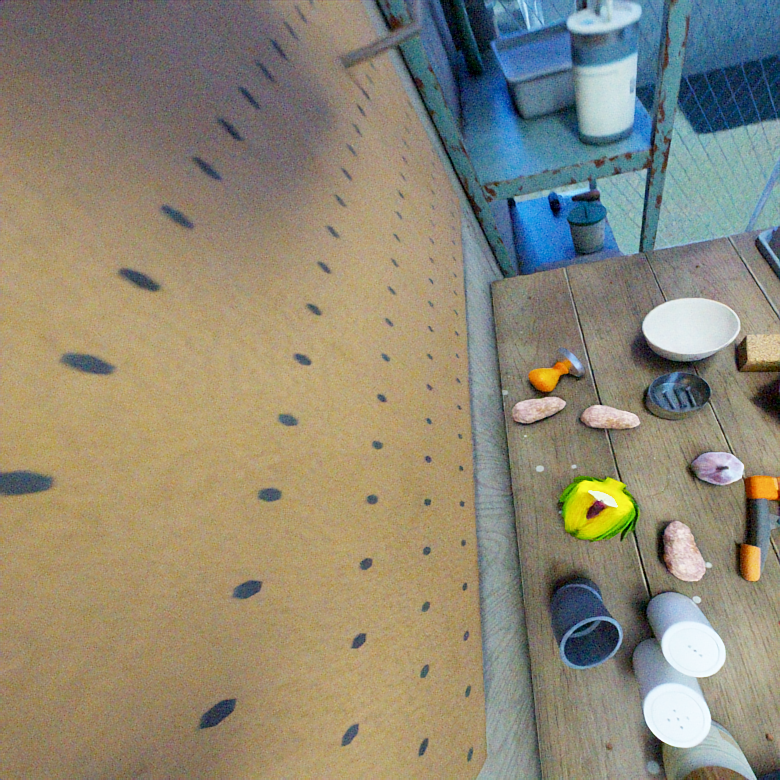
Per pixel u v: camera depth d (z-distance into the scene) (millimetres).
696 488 333
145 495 63
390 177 205
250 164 105
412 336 184
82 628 52
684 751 224
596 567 316
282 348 100
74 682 50
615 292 465
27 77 61
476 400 326
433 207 273
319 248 127
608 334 434
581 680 280
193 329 78
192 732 62
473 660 167
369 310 150
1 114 57
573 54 406
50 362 55
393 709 110
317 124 144
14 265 54
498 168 503
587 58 398
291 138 126
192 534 69
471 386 321
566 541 330
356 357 133
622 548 320
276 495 88
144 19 83
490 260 574
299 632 85
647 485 342
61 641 50
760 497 299
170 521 66
